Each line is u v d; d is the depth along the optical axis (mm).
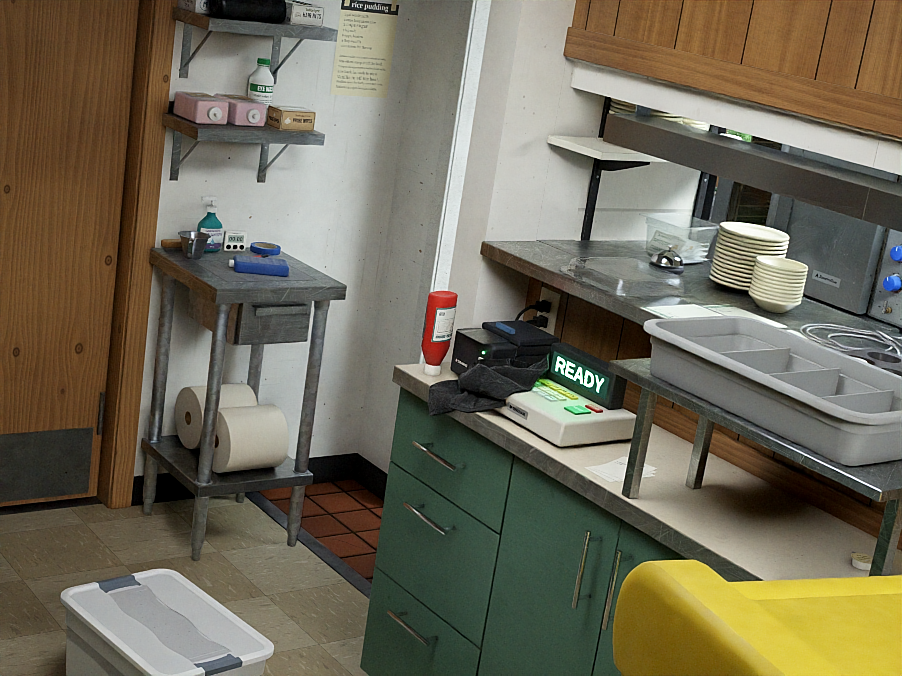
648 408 2756
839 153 2876
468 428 3238
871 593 1647
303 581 4309
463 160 4603
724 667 1403
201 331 4603
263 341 4213
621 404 3138
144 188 4323
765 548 2666
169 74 4257
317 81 4566
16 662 3637
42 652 3702
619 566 2803
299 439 4428
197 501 4275
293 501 4479
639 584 1556
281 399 4862
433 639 3364
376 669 3592
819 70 2878
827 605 1504
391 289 4898
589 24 3418
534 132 3504
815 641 1414
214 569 4299
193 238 4277
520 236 3580
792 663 1359
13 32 4041
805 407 2352
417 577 3428
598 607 2911
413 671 3459
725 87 3062
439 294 3352
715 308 3167
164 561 4302
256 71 4371
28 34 4067
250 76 4380
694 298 3234
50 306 4357
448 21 4569
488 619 3210
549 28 3433
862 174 2891
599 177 3656
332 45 4557
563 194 3618
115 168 4341
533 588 3076
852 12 2807
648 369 2693
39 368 4398
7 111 4100
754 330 2780
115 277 4471
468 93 4533
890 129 2732
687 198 3877
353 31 4583
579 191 3646
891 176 5077
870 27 2775
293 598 4194
